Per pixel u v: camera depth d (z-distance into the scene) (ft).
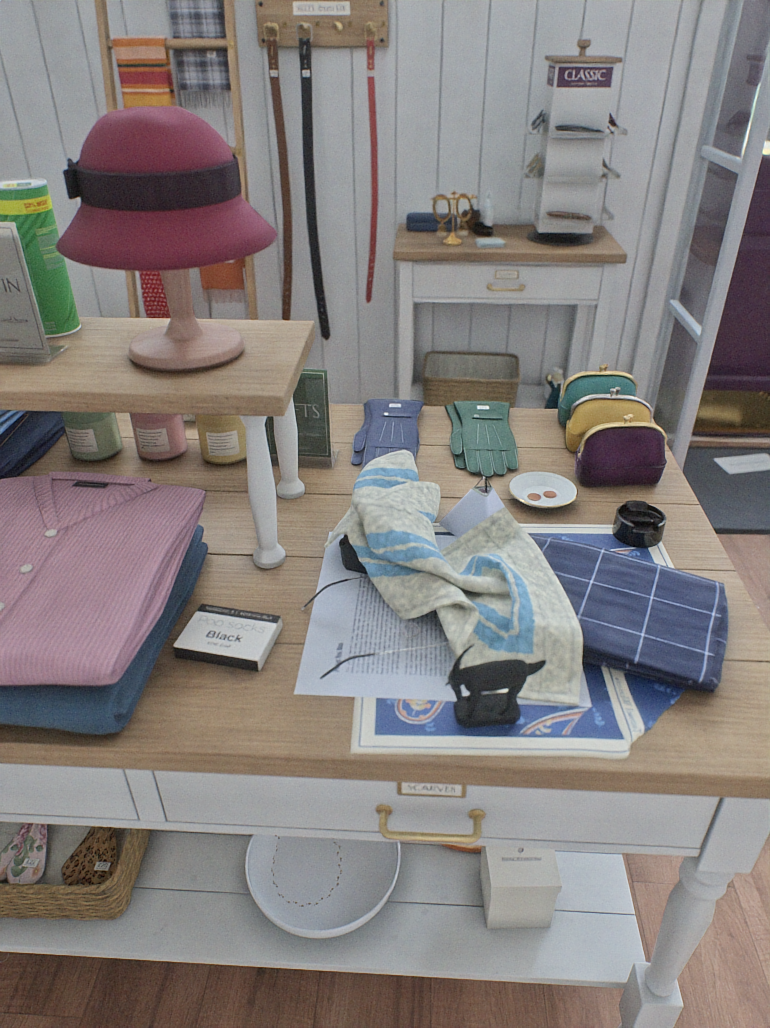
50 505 2.858
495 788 2.526
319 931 3.586
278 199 8.347
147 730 2.419
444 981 4.168
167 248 2.396
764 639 2.770
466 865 4.082
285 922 3.758
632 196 8.122
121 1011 4.045
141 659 2.540
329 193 8.281
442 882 4.001
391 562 2.918
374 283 8.809
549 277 7.447
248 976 4.192
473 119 7.795
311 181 8.035
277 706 2.503
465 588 2.783
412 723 2.439
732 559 7.455
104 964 4.248
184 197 2.404
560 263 7.365
